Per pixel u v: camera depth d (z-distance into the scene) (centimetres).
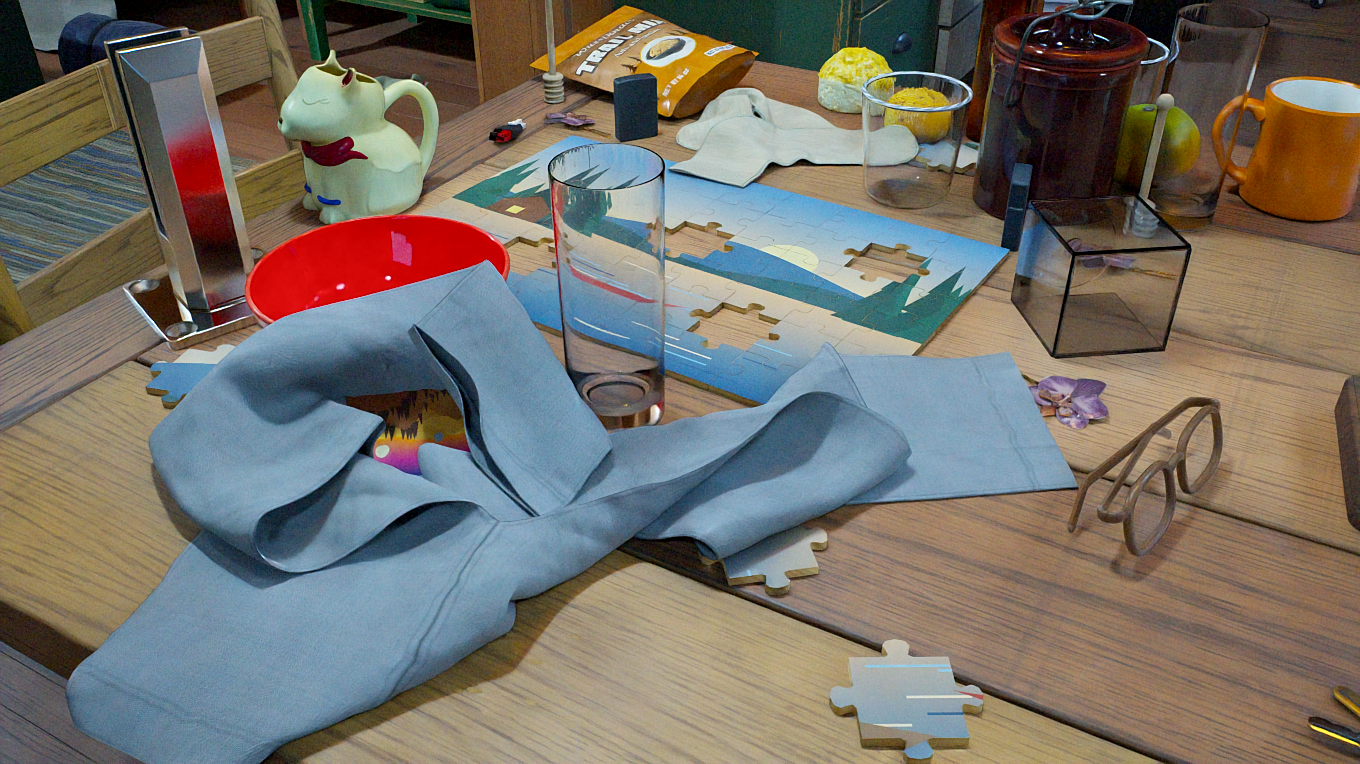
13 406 70.8
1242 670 53.0
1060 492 63.7
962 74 327.9
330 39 377.5
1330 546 60.4
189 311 78.9
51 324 78.9
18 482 64.7
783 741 49.8
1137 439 63.5
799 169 100.4
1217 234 89.8
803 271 83.9
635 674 52.9
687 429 63.9
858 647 54.2
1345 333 77.6
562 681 52.6
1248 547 60.0
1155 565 58.9
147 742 50.3
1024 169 86.1
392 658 51.0
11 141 100.5
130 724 50.7
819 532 60.2
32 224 263.1
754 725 50.5
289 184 127.8
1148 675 52.8
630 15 122.8
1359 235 89.5
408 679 51.0
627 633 55.0
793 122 108.7
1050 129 86.4
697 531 57.3
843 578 58.1
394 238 78.4
